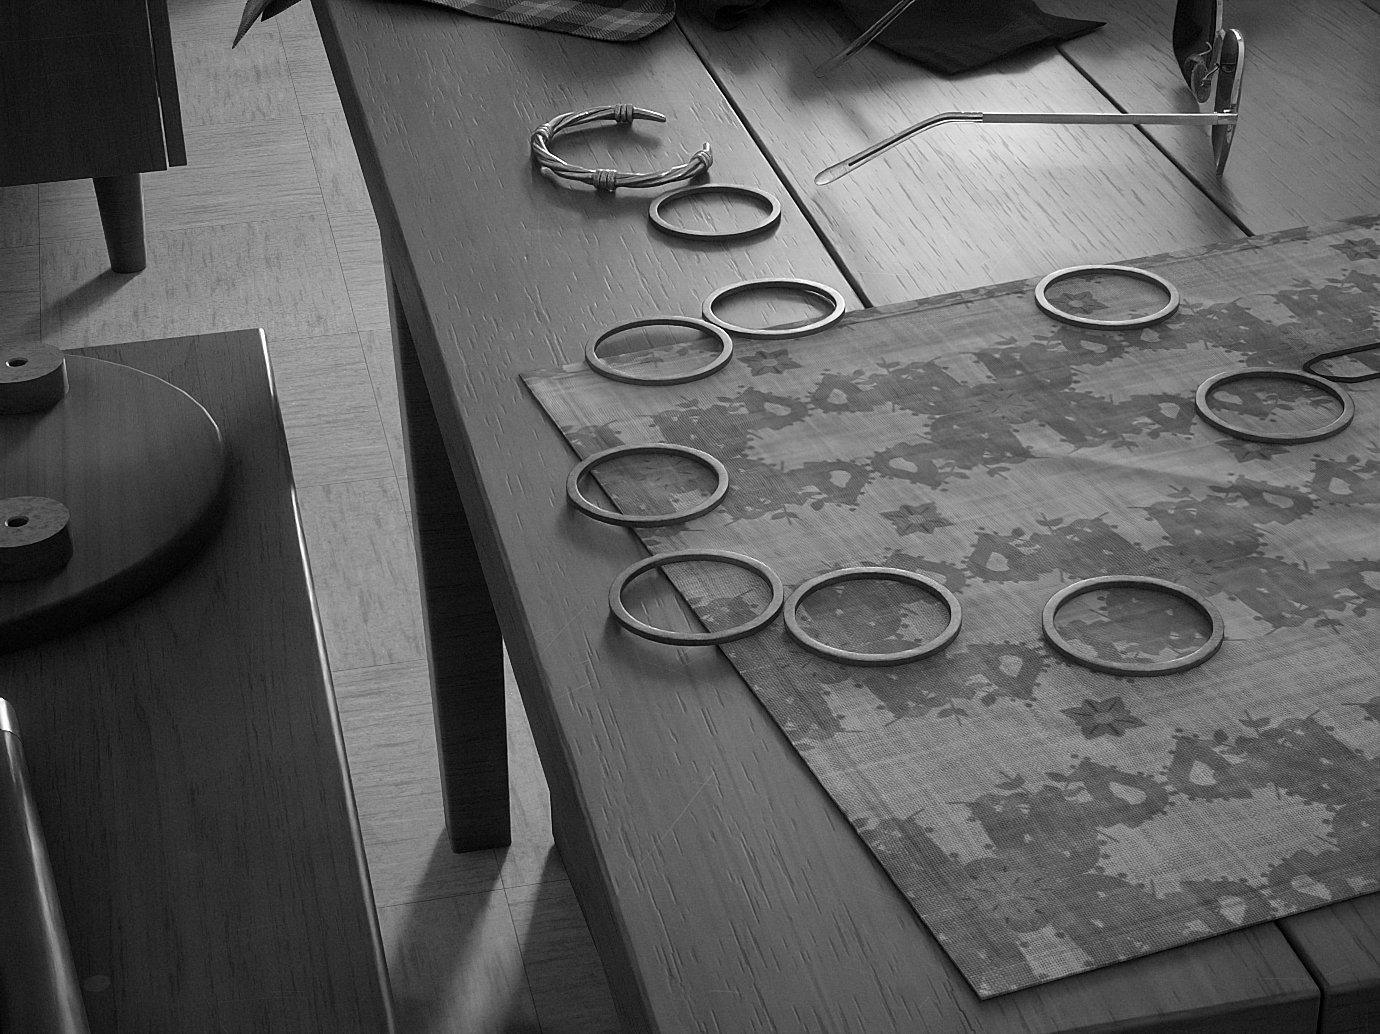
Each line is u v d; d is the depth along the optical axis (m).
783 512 0.700
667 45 1.023
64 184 2.899
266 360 1.454
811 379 0.768
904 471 0.718
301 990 0.985
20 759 1.088
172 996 0.984
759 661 0.637
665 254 0.850
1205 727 0.608
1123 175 0.898
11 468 1.312
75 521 1.264
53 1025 0.925
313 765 1.113
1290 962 0.536
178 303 2.620
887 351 0.783
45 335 2.563
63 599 1.202
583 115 0.947
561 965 1.713
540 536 0.694
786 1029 0.522
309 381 2.462
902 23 1.028
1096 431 0.735
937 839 0.573
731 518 0.698
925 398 0.756
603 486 0.715
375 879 1.798
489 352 0.791
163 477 1.300
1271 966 0.535
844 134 0.938
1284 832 0.572
